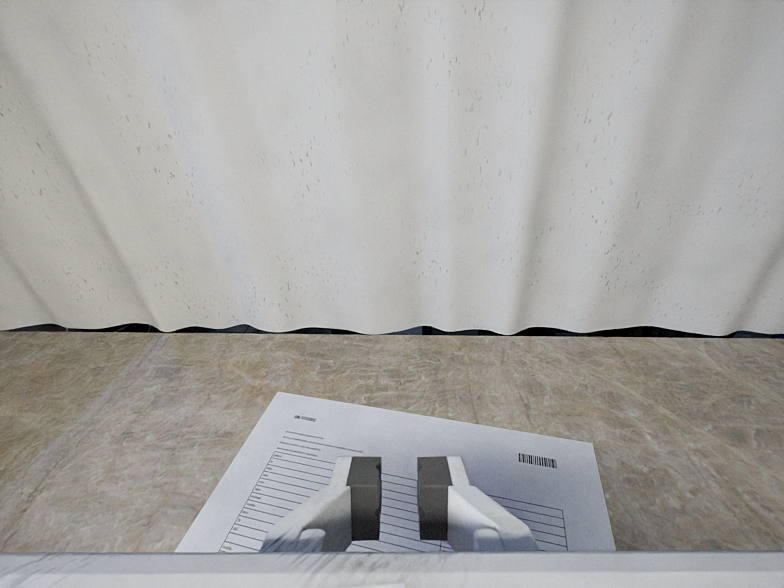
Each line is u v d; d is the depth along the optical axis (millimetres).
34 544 318
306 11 326
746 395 410
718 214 414
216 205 444
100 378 484
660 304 493
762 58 334
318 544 82
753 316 483
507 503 326
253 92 376
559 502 325
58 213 478
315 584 64
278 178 425
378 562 69
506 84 354
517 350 488
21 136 424
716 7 312
